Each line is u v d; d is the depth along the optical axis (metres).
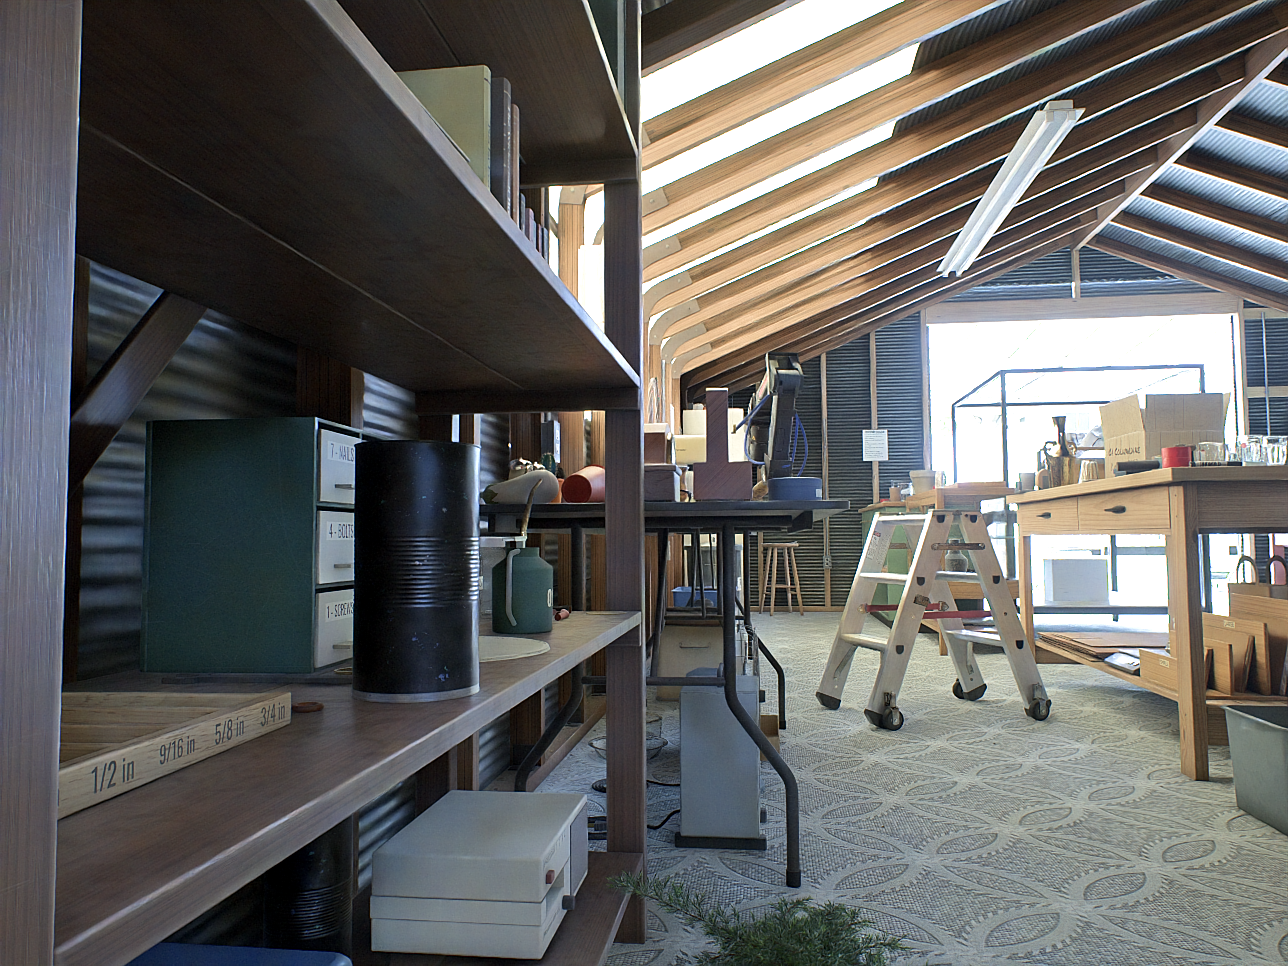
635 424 1.614
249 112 0.567
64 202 0.290
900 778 2.621
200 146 0.615
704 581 6.454
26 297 0.274
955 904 1.720
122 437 1.069
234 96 0.546
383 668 0.714
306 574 0.877
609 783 1.582
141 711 0.584
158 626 0.888
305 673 0.872
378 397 1.788
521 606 1.221
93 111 0.564
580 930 1.257
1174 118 6.008
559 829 1.275
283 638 0.875
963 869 1.901
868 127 3.813
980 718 3.475
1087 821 2.214
